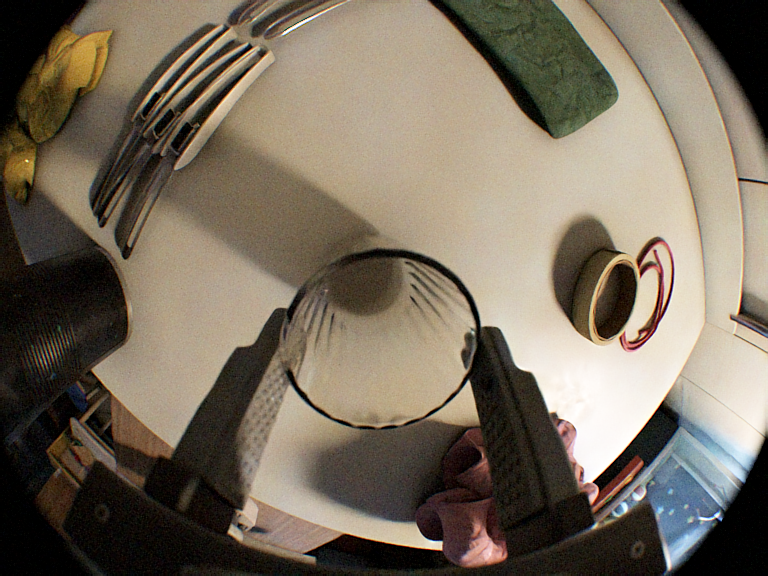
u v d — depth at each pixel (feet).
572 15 0.415
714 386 0.984
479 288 0.622
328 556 4.901
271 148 0.494
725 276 0.602
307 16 0.404
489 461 0.214
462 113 0.512
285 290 0.575
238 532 1.007
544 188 0.575
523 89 0.468
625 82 0.493
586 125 0.536
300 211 0.537
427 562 4.592
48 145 0.312
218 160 0.483
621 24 0.348
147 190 0.445
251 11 0.356
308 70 0.453
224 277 0.552
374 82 0.477
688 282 0.773
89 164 0.402
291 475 0.732
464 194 0.562
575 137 0.545
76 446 1.844
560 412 0.795
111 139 0.402
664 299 0.754
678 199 0.639
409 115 0.505
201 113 0.438
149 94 0.359
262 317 0.585
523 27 0.425
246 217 0.525
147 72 0.368
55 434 2.175
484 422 0.250
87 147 0.383
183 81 0.380
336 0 0.395
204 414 0.172
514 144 0.540
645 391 0.913
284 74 0.448
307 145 0.502
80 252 0.393
